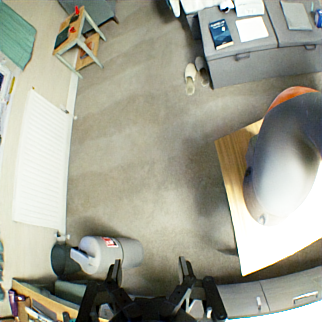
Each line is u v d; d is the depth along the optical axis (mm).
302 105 326
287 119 363
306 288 733
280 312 535
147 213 1786
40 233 1805
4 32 1291
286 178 360
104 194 2001
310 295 561
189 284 201
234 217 785
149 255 1703
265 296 840
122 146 2026
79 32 1964
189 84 1856
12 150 1580
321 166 667
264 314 566
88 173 2137
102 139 2149
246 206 765
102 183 2036
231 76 1531
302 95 336
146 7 2345
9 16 1339
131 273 1732
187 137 1780
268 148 390
